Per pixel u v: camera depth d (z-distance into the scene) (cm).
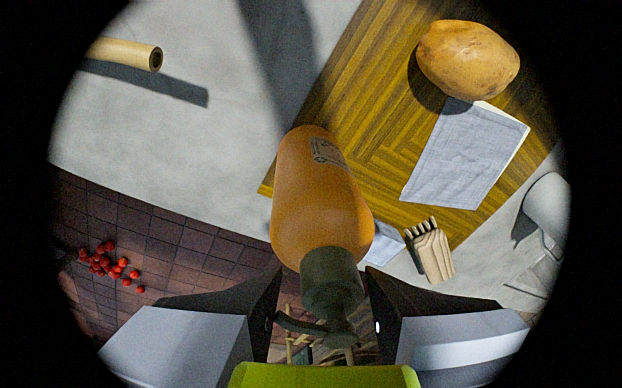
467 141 30.8
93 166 28.1
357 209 15.0
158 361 5.0
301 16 21.5
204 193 32.4
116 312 190.4
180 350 5.5
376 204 36.2
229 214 35.0
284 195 16.5
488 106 28.1
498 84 19.8
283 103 26.4
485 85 20.0
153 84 23.6
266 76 24.6
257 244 151.3
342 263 12.8
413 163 32.4
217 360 5.2
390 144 30.4
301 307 201.9
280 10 21.0
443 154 31.7
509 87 26.7
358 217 14.9
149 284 167.4
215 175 30.9
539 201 35.5
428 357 5.6
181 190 31.8
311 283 12.2
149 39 21.0
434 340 5.6
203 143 28.2
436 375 5.5
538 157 33.8
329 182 16.0
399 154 31.4
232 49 22.7
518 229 44.6
